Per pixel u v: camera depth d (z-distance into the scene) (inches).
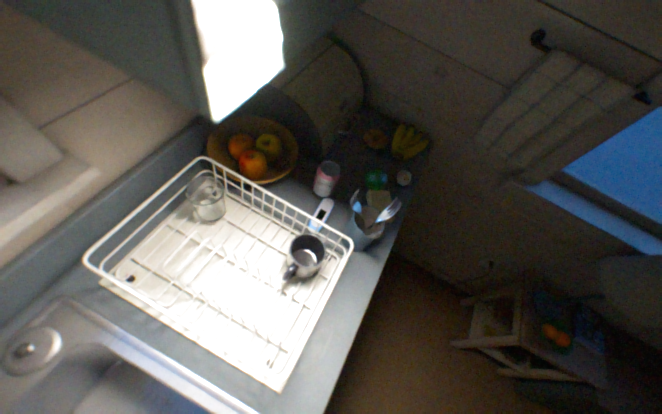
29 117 15.24
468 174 43.72
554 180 41.76
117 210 23.46
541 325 43.53
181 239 24.20
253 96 33.83
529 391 57.93
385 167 36.12
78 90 16.75
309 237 23.77
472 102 35.21
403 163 37.30
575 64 25.92
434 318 65.16
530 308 47.53
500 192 42.67
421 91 37.12
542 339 43.00
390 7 31.51
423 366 59.16
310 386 22.01
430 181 48.34
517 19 27.39
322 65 32.56
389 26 33.04
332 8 13.67
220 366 21.26
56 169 16.95
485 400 58.72
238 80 9.74
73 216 20.47
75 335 20.05
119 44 8.88
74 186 17.10
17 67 13.73
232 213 26.56
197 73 8.31
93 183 21.04
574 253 45.86
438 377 58.77
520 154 34.76
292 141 30.44
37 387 18.62
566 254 46.79
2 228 14.73
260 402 20.74
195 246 25.08
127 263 23.07
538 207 40.41
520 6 26.59
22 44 13.46
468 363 61.79
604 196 40.30
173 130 25.78
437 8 29.63
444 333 63.92
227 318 22.80
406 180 33.98
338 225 30.04
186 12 6.81
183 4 6.68
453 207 50.51
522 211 44.26
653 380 50.09
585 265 46.70
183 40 7.56
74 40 9.88
